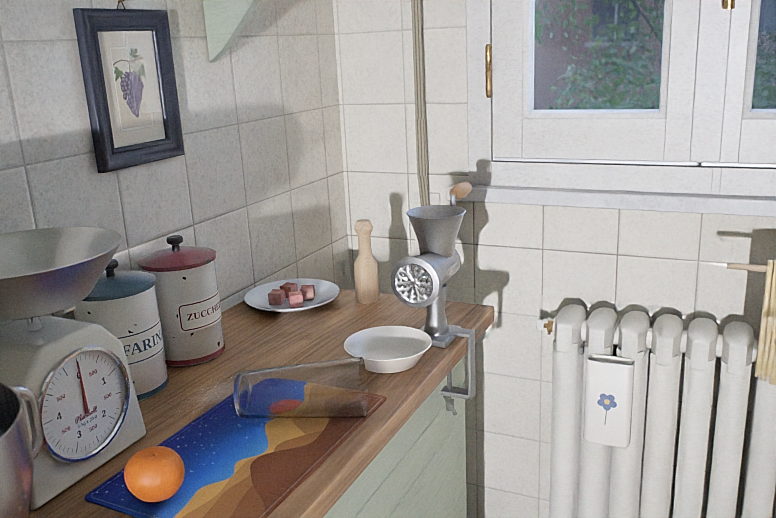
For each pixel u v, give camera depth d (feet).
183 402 3.190
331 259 5.427
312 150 5.060
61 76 3.145
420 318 4.028
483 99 4.872
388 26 5.014
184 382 3.385
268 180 4.613
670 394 4.383
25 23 2.964
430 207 3.725
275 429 2.916
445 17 4.827
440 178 5.163
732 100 4.235
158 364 3.258
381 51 5.087
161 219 3.775
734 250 4.459
